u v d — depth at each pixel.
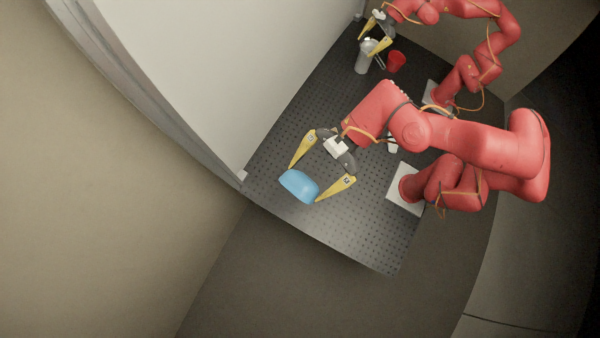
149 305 0.711
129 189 0.444
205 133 0.531
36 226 0.193
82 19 0.125
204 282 1.379
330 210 0.859
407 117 0.367
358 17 1.190
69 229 0.280
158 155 0.508
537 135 0.269
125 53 0.198
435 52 2.120
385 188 0.892
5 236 0.115
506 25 0.495
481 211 1.586
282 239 1.510
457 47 1.886
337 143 0.421
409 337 1.252
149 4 0.216
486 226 1.540
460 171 0.583
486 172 0.475
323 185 0.891
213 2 0.320
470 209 0.490
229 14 0.375
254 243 1.494
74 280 0.298
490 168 0.329
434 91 1.028
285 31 0.615
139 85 0.253
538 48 1.192
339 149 0.417
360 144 0.437
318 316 1.330
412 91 1.060
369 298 1.375
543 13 0.895
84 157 0.289
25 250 0.161
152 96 0.277
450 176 0.574
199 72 0.398
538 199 0.311
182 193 0.696
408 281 1.412
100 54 0.166
